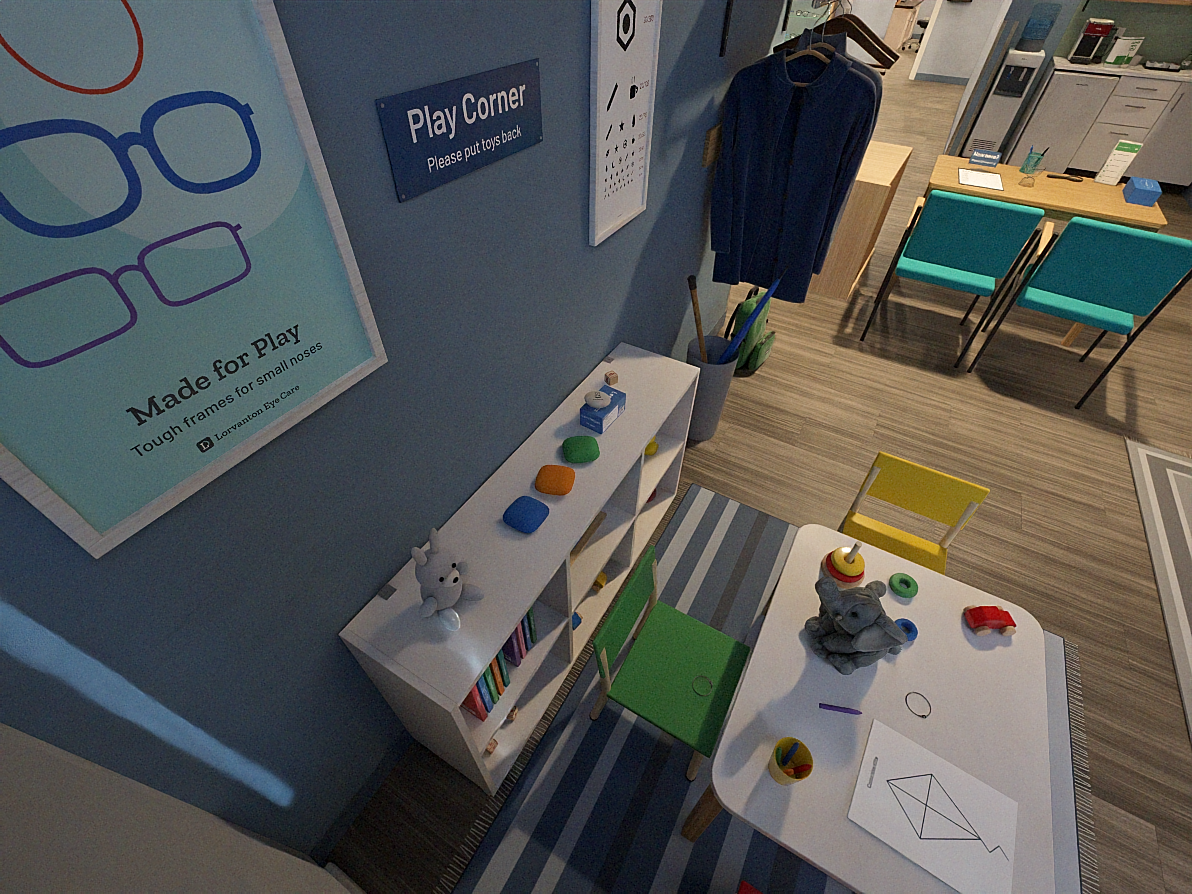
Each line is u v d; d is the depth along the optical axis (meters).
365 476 0.991
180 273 0.595
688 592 1.928
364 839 1.398
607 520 1.705
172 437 0.651
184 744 0.851
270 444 0.790
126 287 0.557
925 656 1.267
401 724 1.471
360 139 0.739
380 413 0.966
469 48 0.845
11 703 0.615
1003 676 1.236
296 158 0.660
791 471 2.377
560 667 1.674
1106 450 2.515
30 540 0.574
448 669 1.032
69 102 0.472
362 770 1.375
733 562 2.023
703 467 2.384
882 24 7.109
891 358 3.022
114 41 0.482
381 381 0.939
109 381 0.573
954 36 8.231
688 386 1.696
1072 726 1.633
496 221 1.054
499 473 1.401
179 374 0.632
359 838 1.399
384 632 1.083
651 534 2.055
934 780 1.076
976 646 1.287
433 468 1.169
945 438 2.552
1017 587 1.977
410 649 1.059
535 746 1.564
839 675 1.230
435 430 1.126
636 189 1.515
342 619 1.083
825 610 1.285
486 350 1.182
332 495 0.935
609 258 1.553
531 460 1.437
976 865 0.979
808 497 2.270
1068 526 2.186
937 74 8.590
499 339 1.211
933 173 3.097
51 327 0.516
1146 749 1.590
